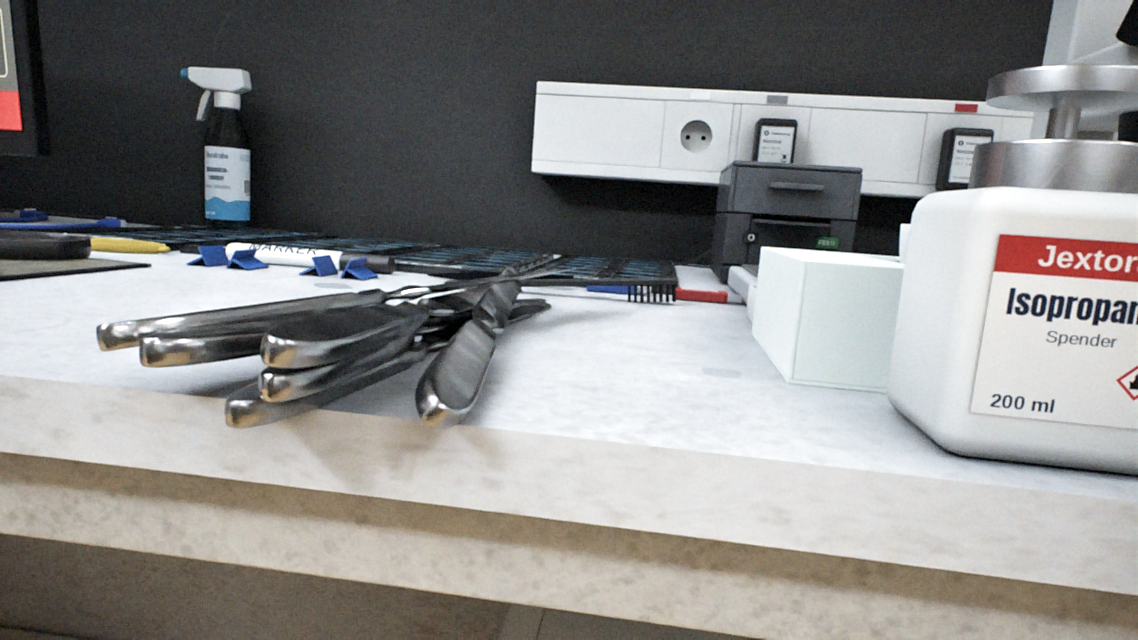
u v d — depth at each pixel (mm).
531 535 238
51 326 311
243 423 196
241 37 1028
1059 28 602
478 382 236
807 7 922
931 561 201
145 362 187
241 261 566
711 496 207
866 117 874
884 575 224
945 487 198
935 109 862
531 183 1001
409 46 997
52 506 262
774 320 347
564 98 919
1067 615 218
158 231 839
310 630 1160
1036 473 209
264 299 425
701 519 209
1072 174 207
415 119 1011
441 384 210
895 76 919
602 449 210
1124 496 195
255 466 226
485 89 992
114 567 1193
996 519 197
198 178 1068
